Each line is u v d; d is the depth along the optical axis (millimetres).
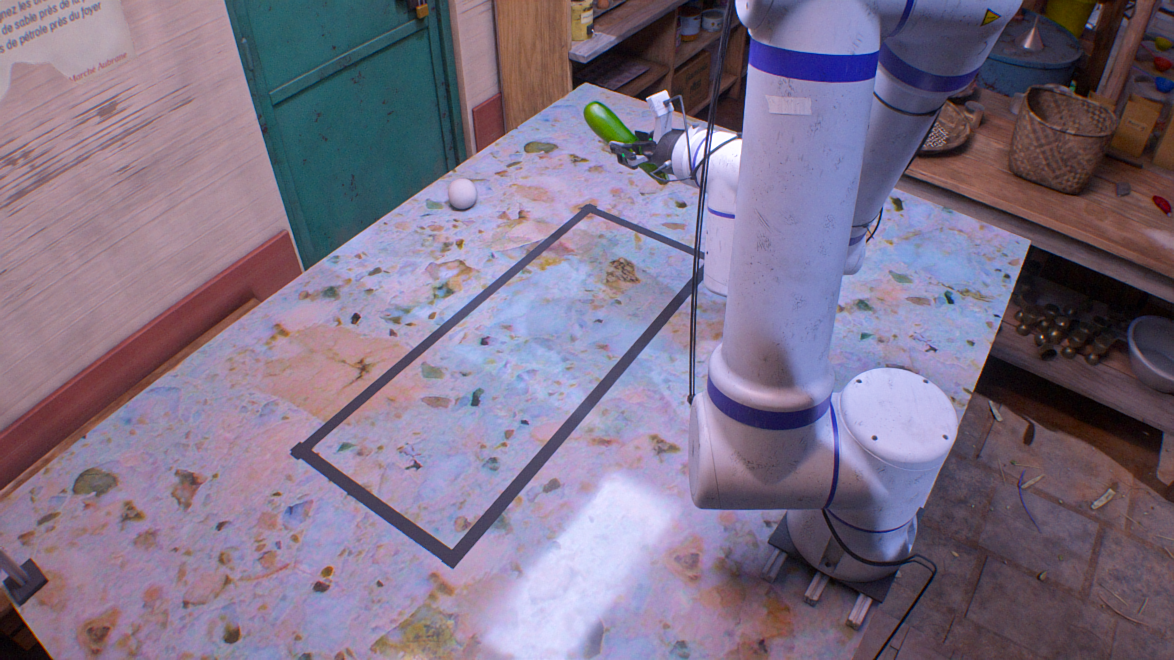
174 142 1796
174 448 1297
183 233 1925
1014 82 2433
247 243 2123
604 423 1349
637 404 1380
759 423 914
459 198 1757
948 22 687
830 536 1079
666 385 1412
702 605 1104
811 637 1065
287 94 2087
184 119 1794
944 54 734
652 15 2715
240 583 1116
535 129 2064
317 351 1471
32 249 1579
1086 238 1851
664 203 1818
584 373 1433
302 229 2342
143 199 1785
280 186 2179
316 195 2350
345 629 1071
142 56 1630
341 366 1443
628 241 1714
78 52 1492
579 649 1056
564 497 1240
